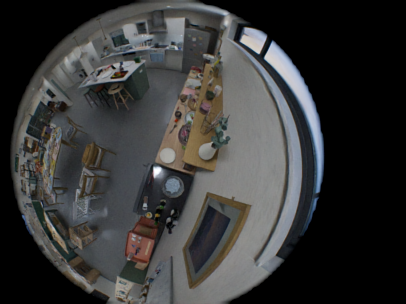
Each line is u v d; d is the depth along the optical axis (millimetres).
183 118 1185
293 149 77
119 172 1947
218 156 571
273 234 59
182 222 799
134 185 1886
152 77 2555
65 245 756
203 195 603
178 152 1096
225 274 90
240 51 257
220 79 751
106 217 1730
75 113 2448
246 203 213
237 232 170
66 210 1705
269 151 173
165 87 2412
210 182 570
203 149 480
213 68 726
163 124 2143
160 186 1025
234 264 100
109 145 2084
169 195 837
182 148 1096
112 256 1444
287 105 107
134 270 987
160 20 714
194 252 312
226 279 68
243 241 139
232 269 89
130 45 1800
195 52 1610
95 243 1520
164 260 661
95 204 1794
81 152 2083
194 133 615
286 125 95
